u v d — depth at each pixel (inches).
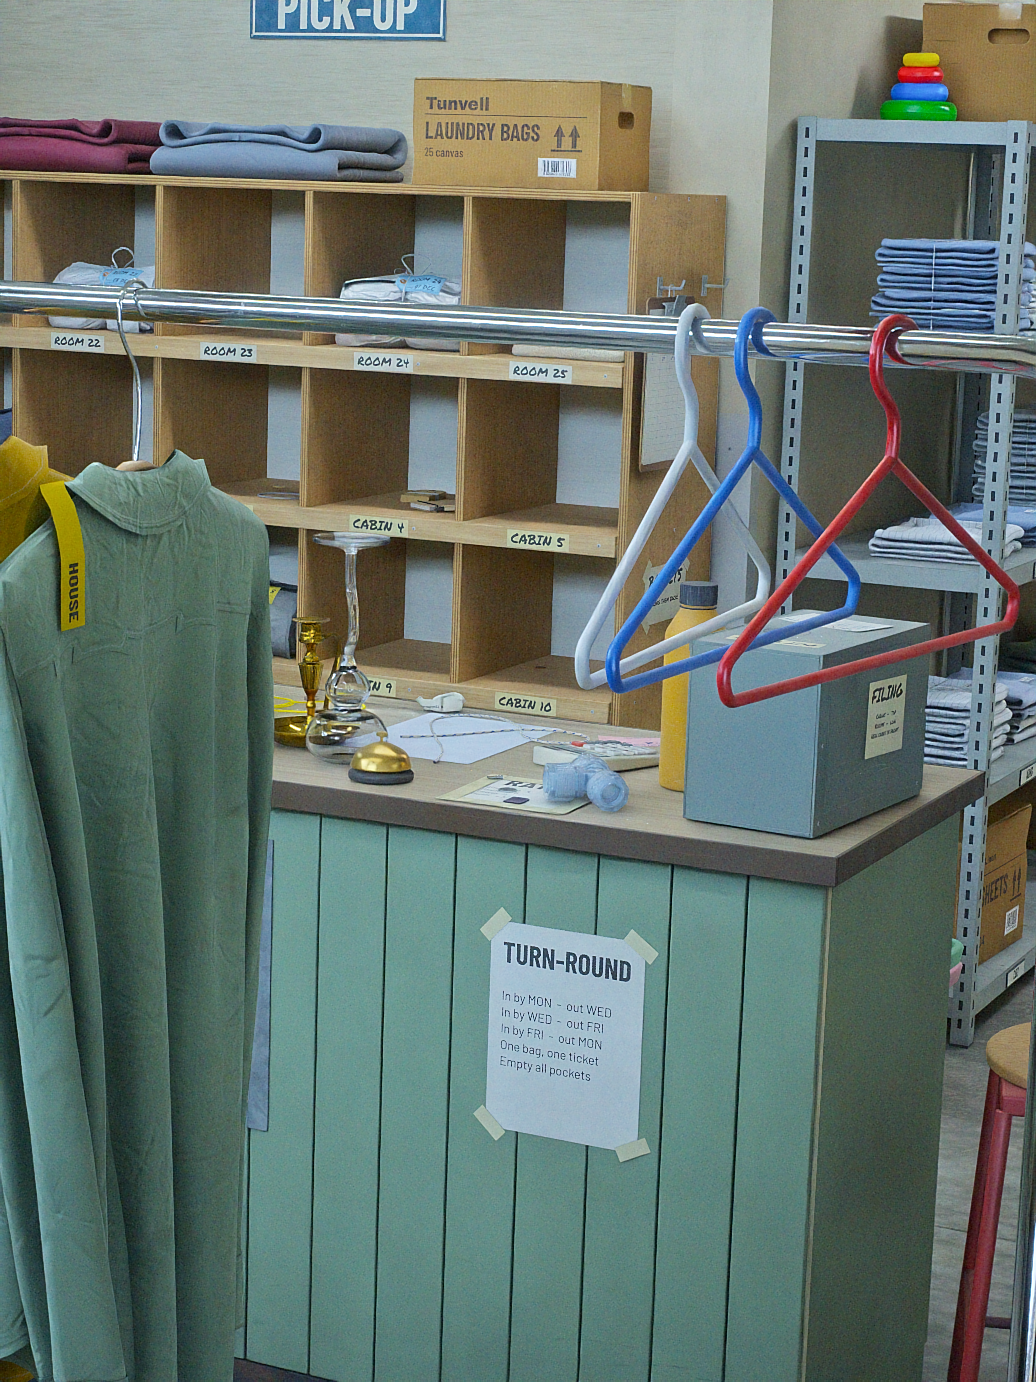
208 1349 88.23
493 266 212.17
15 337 226.64
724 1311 137.47
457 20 225.17
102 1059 80.44
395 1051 143.48
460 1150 142.67
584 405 224.49
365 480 225.77
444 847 140.51
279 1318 149.01
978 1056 222.64
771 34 214.02
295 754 149.59
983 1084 215.65
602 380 204.88
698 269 213.23
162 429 222.92
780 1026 133.97
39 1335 82.71
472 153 209.30
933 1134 152.91
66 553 77.54
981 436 251.34
